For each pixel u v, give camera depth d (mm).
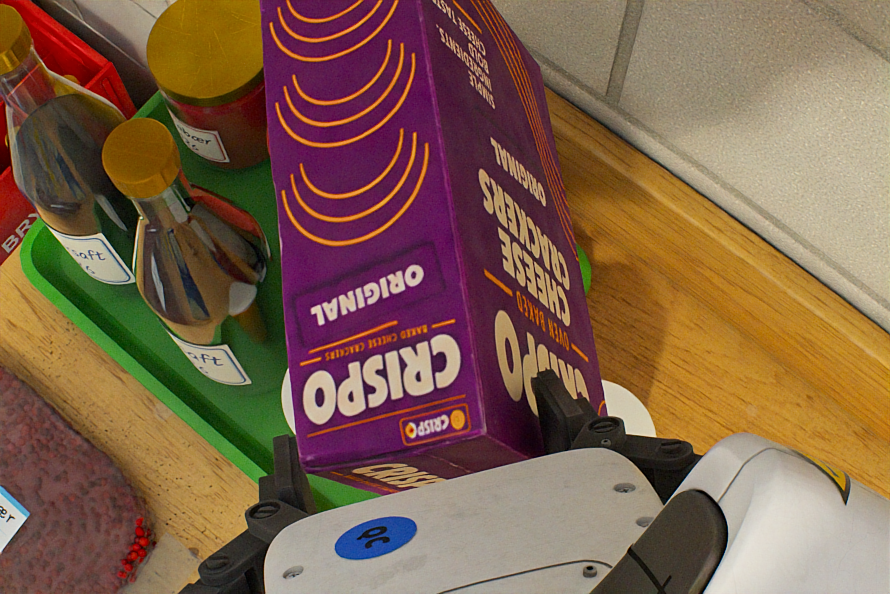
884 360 651
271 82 385
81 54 1244
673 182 690
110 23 1319
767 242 683
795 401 746
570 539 249
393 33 371
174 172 491
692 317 766
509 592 232
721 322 765
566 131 702
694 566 151
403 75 364
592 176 726
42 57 1456
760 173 625
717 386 750
